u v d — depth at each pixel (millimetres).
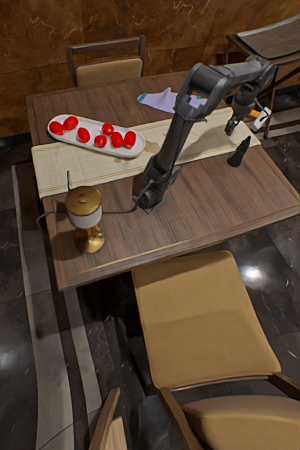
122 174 893
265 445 507
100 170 902
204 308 901
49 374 1161
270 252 1523
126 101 1122
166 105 1101
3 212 1642
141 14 1433
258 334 859
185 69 1862
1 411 1104
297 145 2049
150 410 1101
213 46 1754
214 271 980
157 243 753
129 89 1172
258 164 935
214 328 863
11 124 1814
